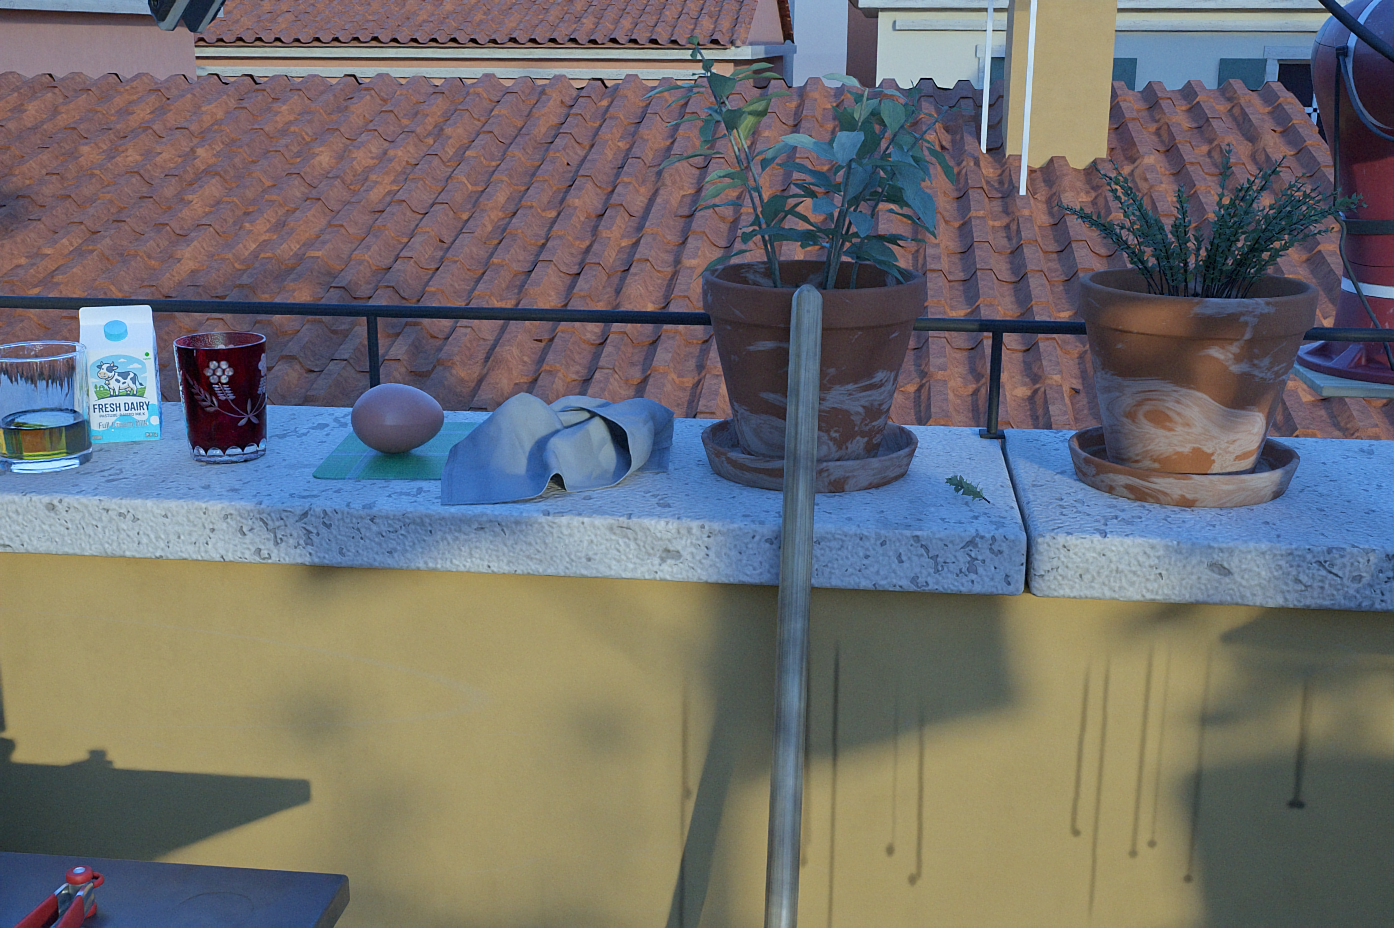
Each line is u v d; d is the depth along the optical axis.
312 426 1.437
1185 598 1.131
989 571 1.143
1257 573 1.120
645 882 1.271
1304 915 1.211
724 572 1.167
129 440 1.379
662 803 1.250
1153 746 1.189
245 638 1.256
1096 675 1.180
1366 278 1.609
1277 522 1.161
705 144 1.306
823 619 1.194
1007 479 1.276
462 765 1.263
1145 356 1.188
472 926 1.301
